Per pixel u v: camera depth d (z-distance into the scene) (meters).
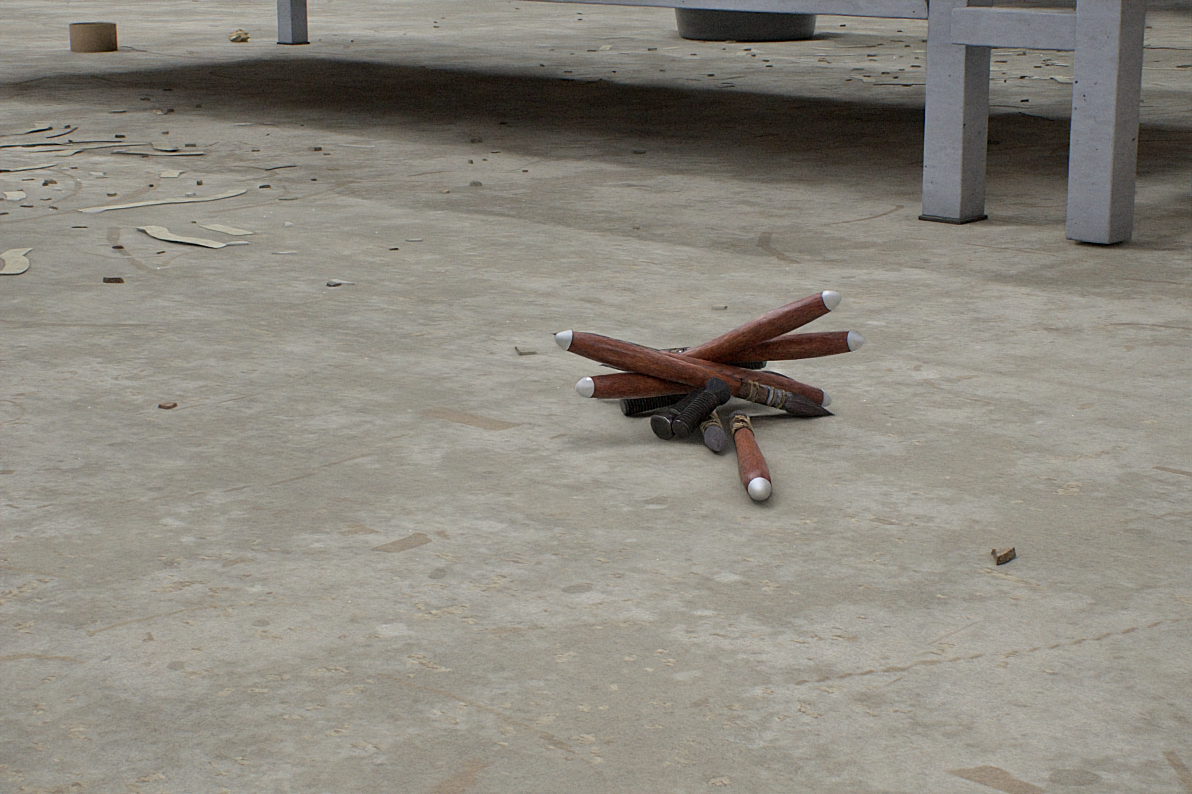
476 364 1.307
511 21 4.495
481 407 1.200
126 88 3.069
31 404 1.211
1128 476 1.056
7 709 0.764
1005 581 0.899
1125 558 0.928
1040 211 1.897
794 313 1.129
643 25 4.353
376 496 1.027
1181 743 0.730
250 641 0.832
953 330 1.399
